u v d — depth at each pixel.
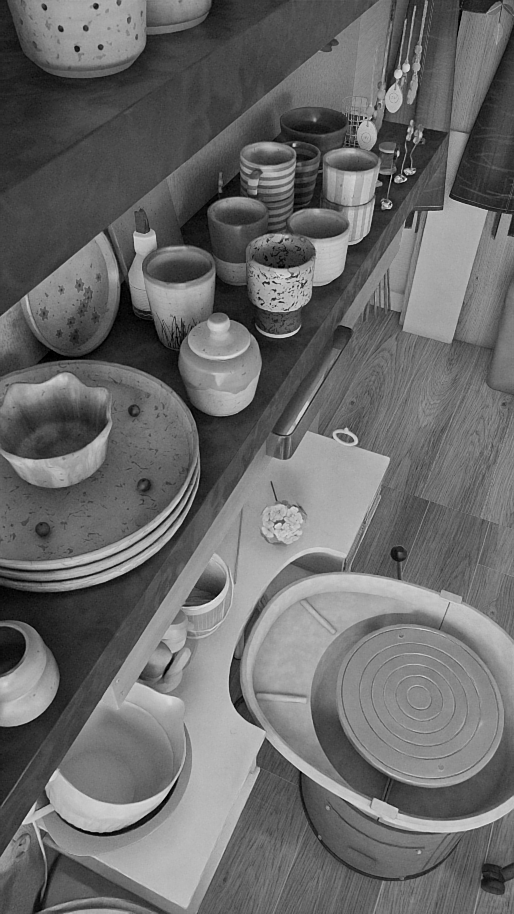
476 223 2.472
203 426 0.716
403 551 1.541
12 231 0.306
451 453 2.398
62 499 0.604
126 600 0.578
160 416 0.674
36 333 0.719
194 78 0.402
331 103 1.393
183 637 1.163
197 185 0.994
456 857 1.559
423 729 1.240
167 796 1.093
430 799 1.279
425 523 2.191
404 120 2.293
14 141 0.326
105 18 0.356
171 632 1.128
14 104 0.356
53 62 0.370
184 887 1.032
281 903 1.496
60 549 0.568
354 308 1.039
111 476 0.622
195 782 1.132
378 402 2.568
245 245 0.838
